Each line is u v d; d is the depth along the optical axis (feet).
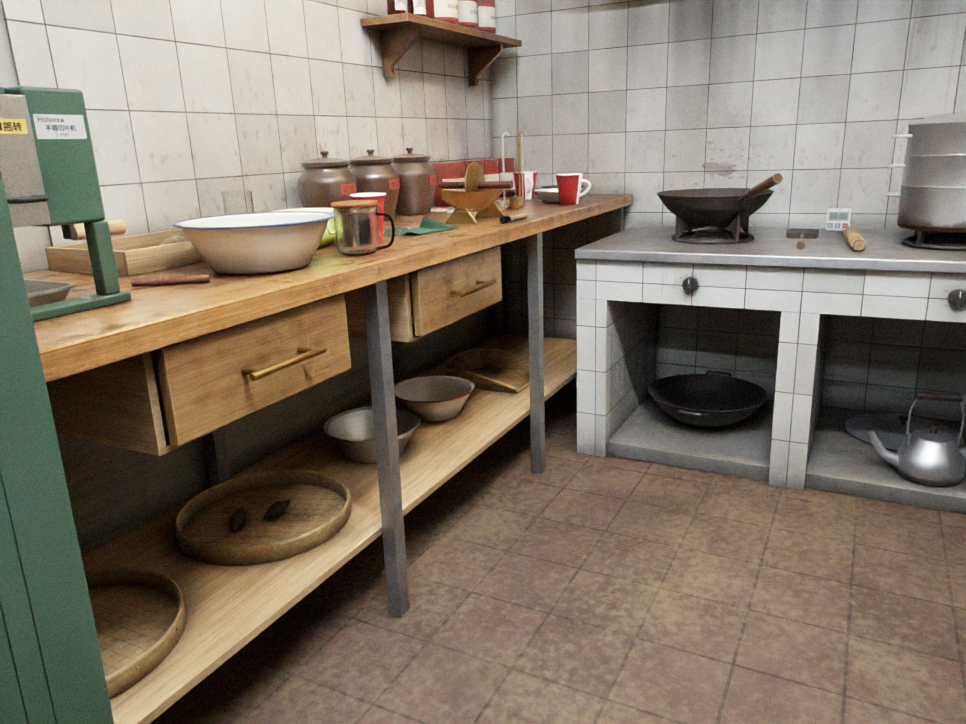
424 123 8.562
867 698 4.619
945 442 6.888
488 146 10.012
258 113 6.283
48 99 3.269
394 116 8.025
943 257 6.357
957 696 4.621
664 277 7.345
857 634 5.197
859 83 8.014
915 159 6.730
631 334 8.651
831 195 8.408
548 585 5.868
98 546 5.359
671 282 7.326
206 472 6.182
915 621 5.317
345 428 6.870
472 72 9.320
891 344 8.525
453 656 5.101
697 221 7.666
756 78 8.447
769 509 6.933
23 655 2.441
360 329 5.448
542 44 9.452
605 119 9.334
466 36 8.301
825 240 7.585
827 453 7.697
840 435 8.137
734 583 5.817
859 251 6.826
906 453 7.057
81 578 2.587
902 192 6.973
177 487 5.931
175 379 3.408
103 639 4.268
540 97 9.642
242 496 5.932
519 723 4.501
